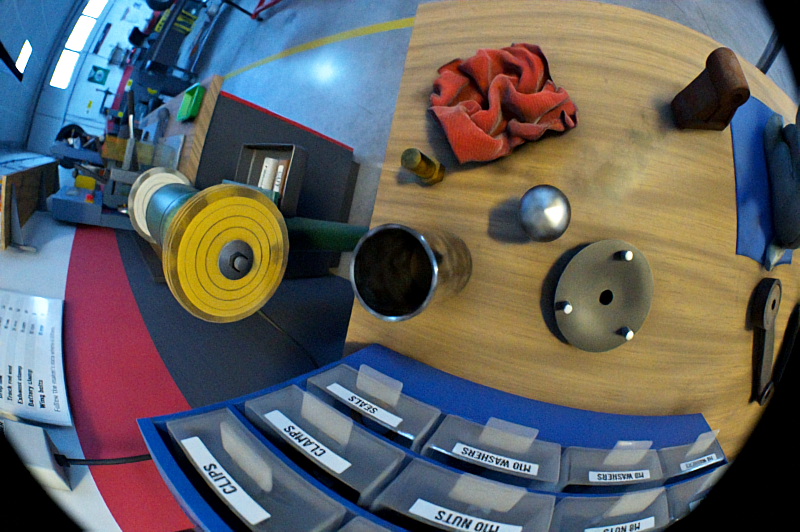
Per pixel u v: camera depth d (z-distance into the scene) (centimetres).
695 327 12.6
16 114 144.4
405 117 34.9
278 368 53.3
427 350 29.5
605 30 21.2
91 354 27.0
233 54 280.2
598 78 22.2
